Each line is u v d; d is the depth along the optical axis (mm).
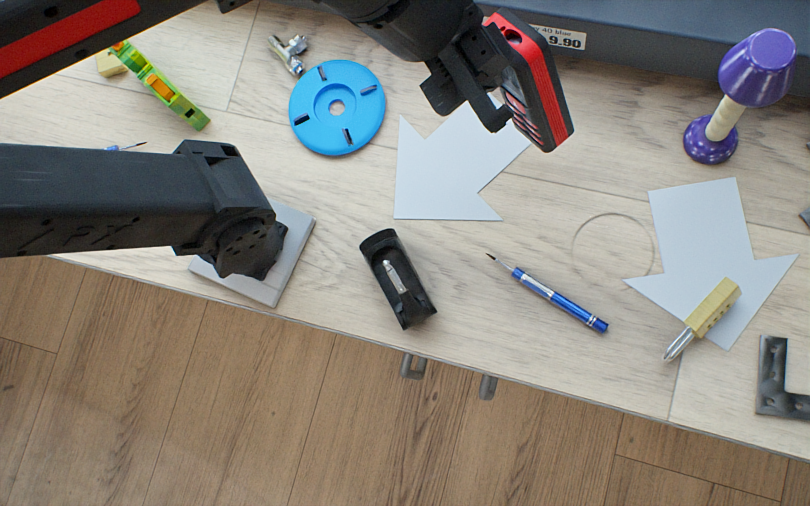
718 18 594
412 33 445
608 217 649
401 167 686
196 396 1354
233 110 725
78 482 1361
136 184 492
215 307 1379
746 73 496
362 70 701
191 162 545
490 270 657
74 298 1427
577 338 635
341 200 691
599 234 648
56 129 752
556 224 655
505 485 1242
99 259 720
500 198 667
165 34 752
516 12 627
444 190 676
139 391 1373
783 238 623
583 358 631
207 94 733
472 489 1249
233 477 1317
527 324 644
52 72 336
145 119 739
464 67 464
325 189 696
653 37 609
